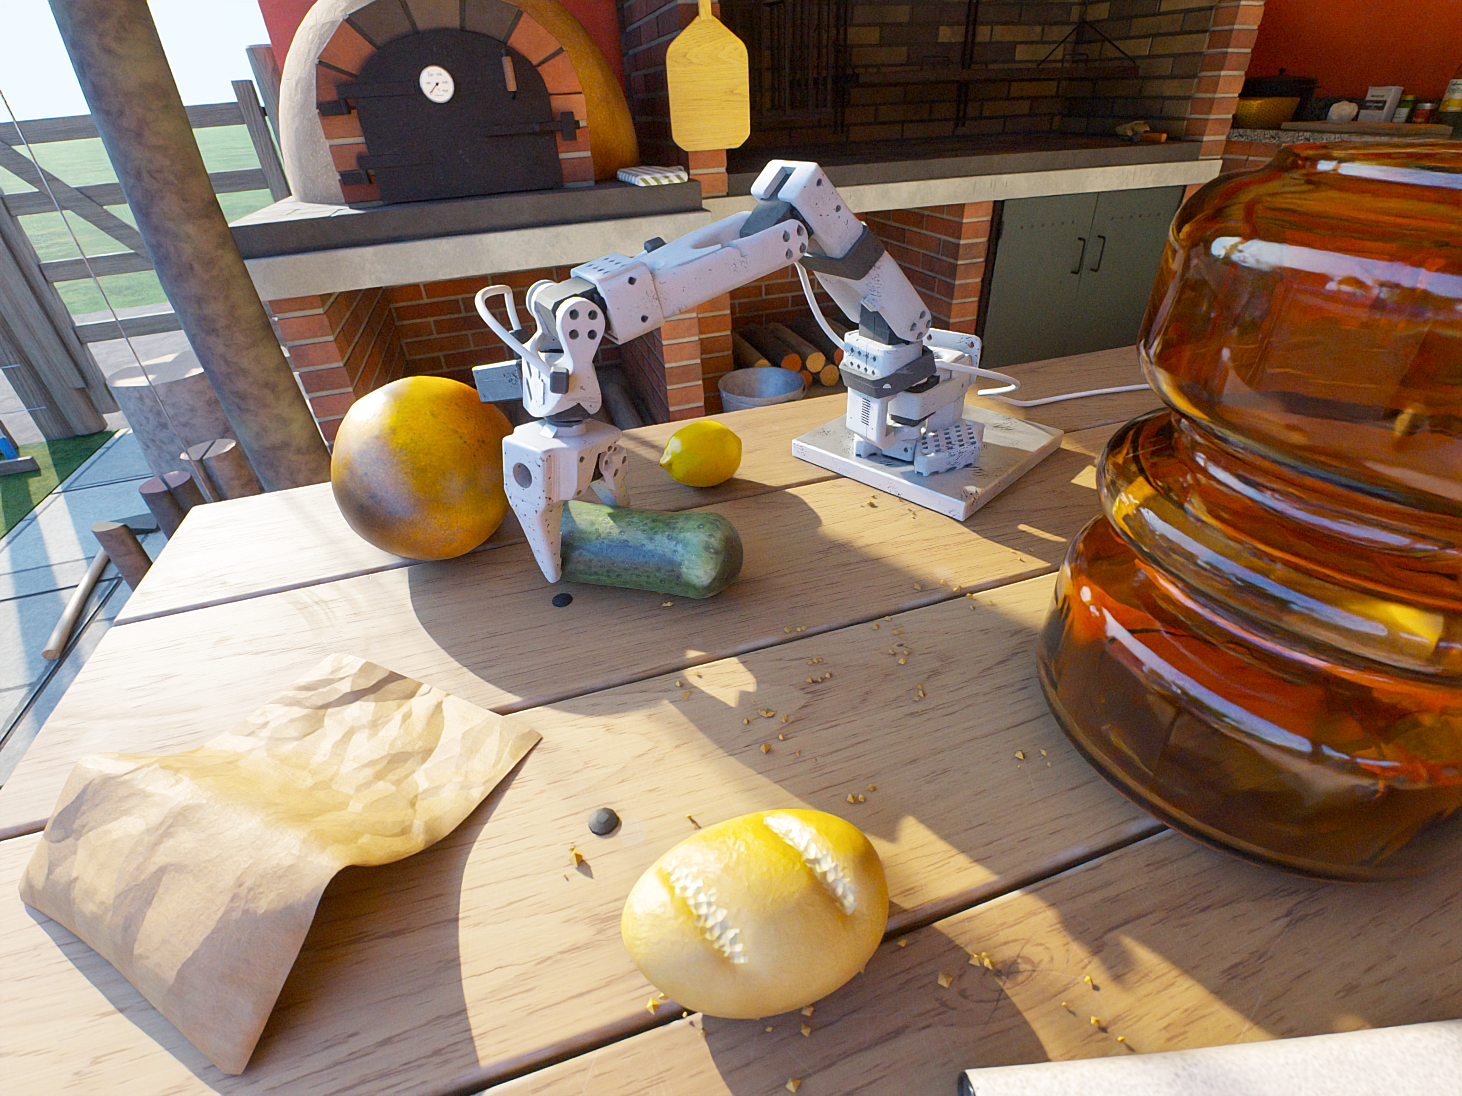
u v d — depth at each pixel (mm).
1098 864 275
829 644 393
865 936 227
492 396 418
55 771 337
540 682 377
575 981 247
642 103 2328
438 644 408
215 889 243
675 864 244
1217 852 276
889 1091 215
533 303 370
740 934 220
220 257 1236
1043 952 248
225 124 2419
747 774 320
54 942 264
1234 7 2209
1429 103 2366
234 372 1314
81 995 247
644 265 348
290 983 249
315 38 1590
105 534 1520
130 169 1106
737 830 247
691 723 348
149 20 1073
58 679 1512
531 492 375
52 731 360
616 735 344
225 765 314
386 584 463
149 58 1074
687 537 405
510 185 1635
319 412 1798
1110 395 680
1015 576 440
